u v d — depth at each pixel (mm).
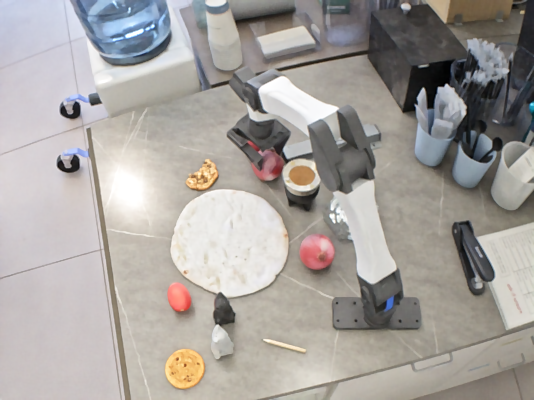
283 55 1305
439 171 1022
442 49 932
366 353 960
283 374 1009
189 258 1169
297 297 1054
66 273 2368
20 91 2963
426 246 981
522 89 861
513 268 882
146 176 1297
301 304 1045
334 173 748
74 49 2948
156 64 1355
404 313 946
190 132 1301
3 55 3179
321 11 1320
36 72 2983
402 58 980
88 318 2247
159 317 1150
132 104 1478
